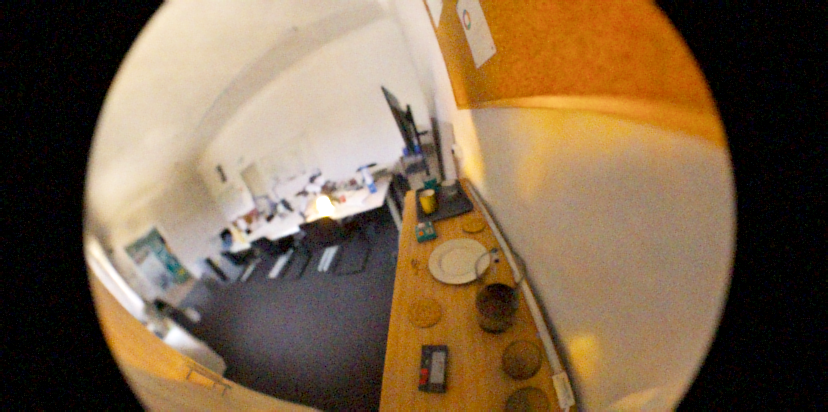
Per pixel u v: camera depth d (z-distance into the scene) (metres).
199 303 2.300
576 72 0.113
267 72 2.297
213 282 2.978
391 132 3.688
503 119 0.386
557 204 0.264
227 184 4.426
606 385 0.103
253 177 4.468
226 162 3.980
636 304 0.094
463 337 0.369
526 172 0.358
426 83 1.808
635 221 0.102
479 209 0.797
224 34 0.809
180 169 2.999
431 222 0.782
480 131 0.605
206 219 4.326
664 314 0.054
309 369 1.078
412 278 0.584
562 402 0.154
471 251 0.595
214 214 4.711
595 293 0.173
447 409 0.237
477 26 0.256
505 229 0.616
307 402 0.820
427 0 0.427
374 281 1.829
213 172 4.149
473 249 0.592
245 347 1.298
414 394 0.281
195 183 3.917
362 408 0.783
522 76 0.219
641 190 0.089
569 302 0.245
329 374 1.032
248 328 1.553
